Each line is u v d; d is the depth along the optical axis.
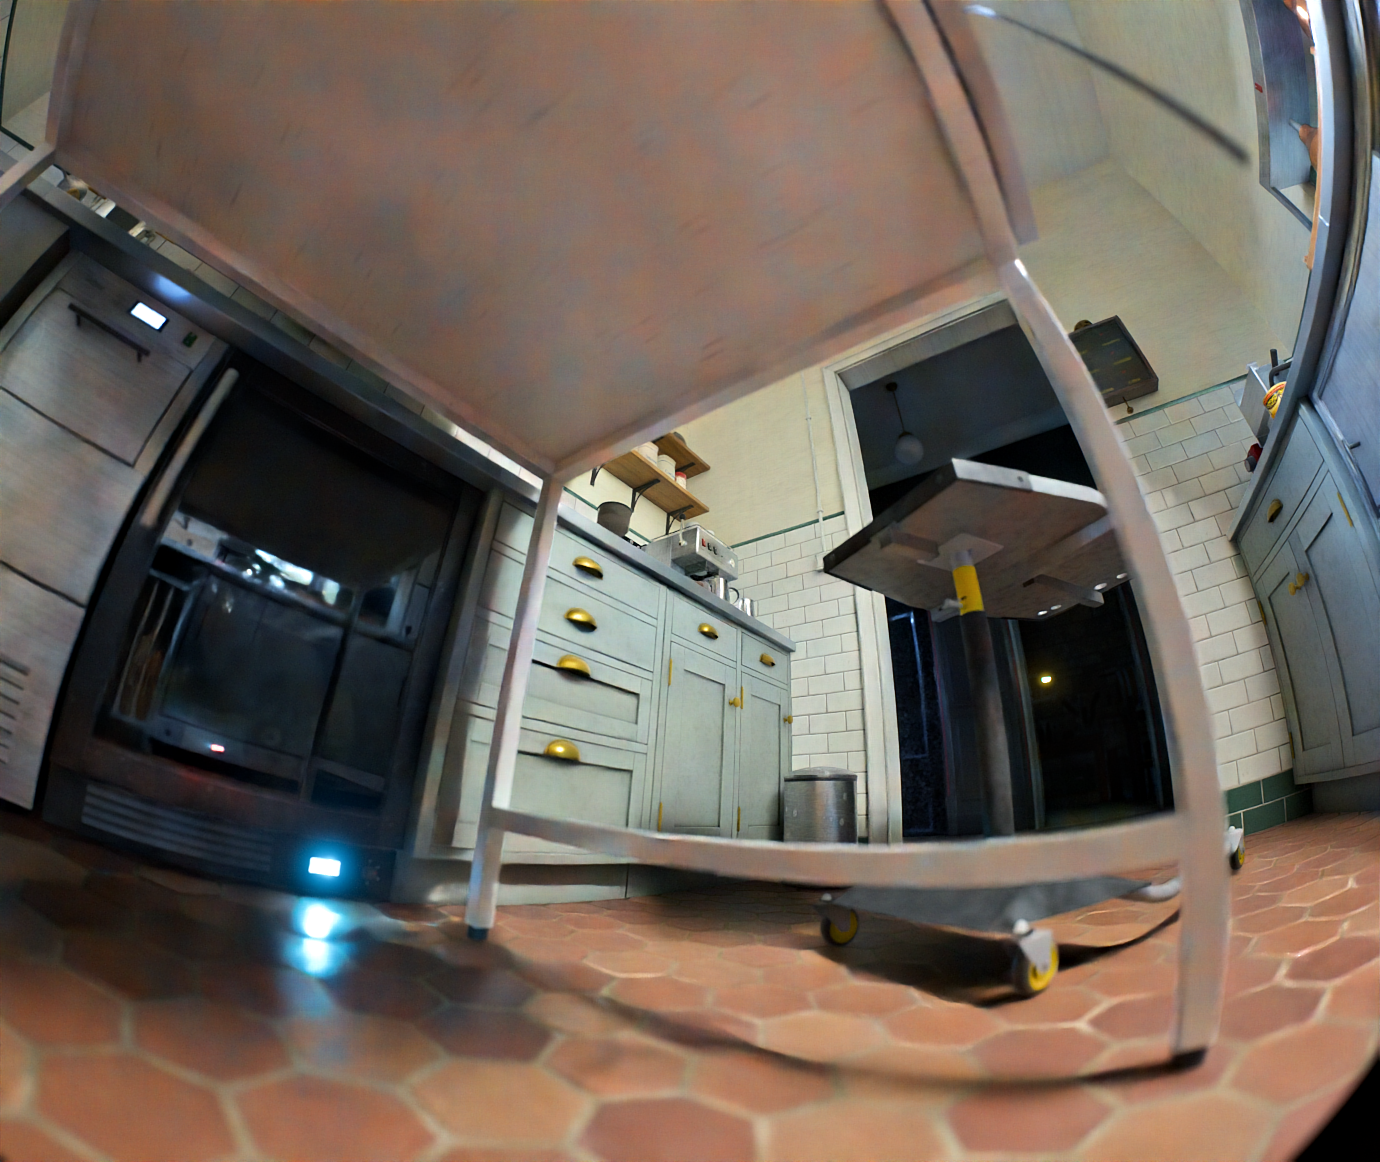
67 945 0.179
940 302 0.599
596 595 1.263
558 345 0.782
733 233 0.592
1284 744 0.694
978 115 0.392
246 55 0.358
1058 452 3.517
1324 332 0.400
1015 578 0.940
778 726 1.794
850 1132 0.200
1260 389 0.735
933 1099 0.219
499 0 0.357
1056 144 1.748
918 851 0.357
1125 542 0.348
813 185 0.521
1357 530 0.399
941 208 0.513
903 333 2.260
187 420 0.710
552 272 0.664
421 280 0.678
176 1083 0.121
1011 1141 0.138
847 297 0.653
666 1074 0.306
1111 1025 0.230
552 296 0.700
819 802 1.422
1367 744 0.329
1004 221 0.479
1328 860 0.263
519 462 1.011
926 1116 0.199
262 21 0.327
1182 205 1.273
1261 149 0.530
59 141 0.338
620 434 0.938
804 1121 0.223
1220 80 0.614
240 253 0.609
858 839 1.502
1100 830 0.271
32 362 0.451
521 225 0.601
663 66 0.420
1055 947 0.382
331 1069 0.217
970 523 0.827
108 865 0.376
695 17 0.372
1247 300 1.086
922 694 3.588
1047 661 5.935
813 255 0.605
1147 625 0.319
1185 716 0.256
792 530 2.268
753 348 0.755
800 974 0.575
